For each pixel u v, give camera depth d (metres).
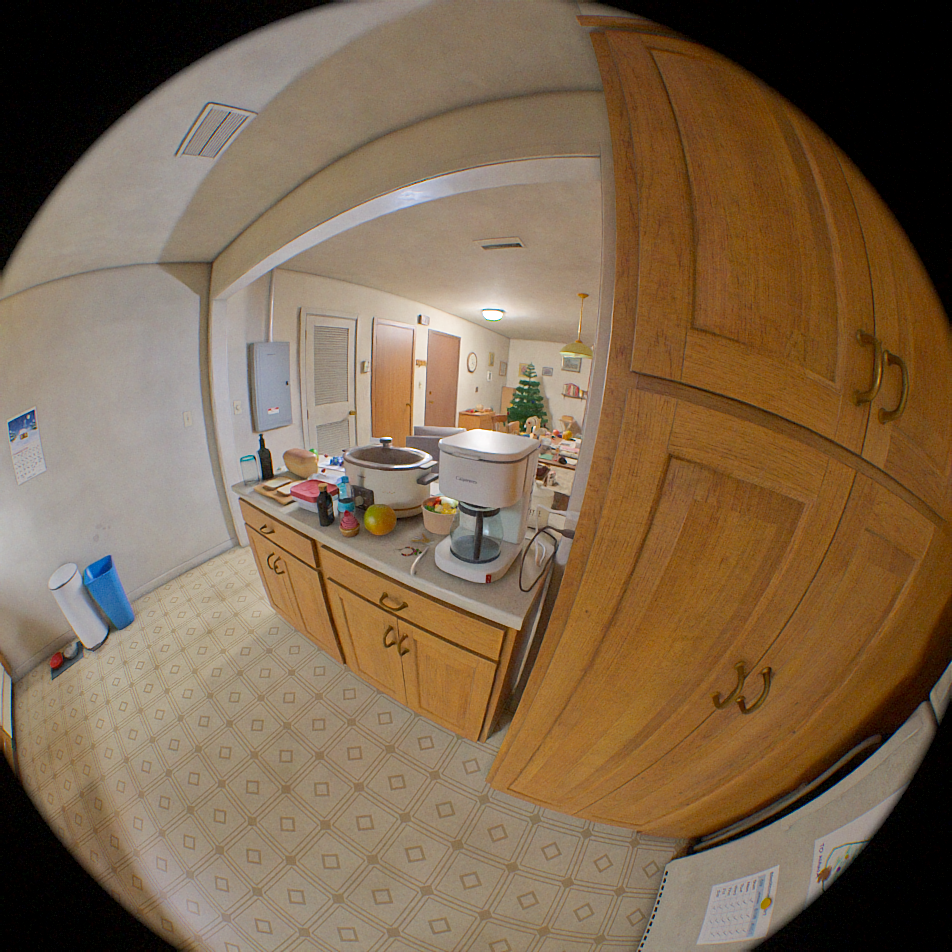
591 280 2.050
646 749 0.431
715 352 0.214
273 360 2.057
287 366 2.203
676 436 0.268
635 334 0.251
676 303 0.215
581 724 0.486
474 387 5.740
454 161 0.517
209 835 0.417
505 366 6.853
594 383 0.649
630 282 0.242
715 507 0.269
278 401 2.242
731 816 0.389
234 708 1.016
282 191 0.756
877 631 0.136
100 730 0.478
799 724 0.244
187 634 1.310
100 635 0.916
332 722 1.105
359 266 2.074
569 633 0.422
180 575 1.762
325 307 2.393
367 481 0.960
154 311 1.042
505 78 0.240
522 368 6.846
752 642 0.278
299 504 1.082
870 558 0.147
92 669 0.728
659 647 0.357
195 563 1.895
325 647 1.306
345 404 3.081
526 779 0.685
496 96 0.329
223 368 1.675
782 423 0.208
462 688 0.876
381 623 0.951
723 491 0.262
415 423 4.362
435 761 1.008
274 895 0.310
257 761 0.823
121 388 1.035
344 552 0.871
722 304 0.190
